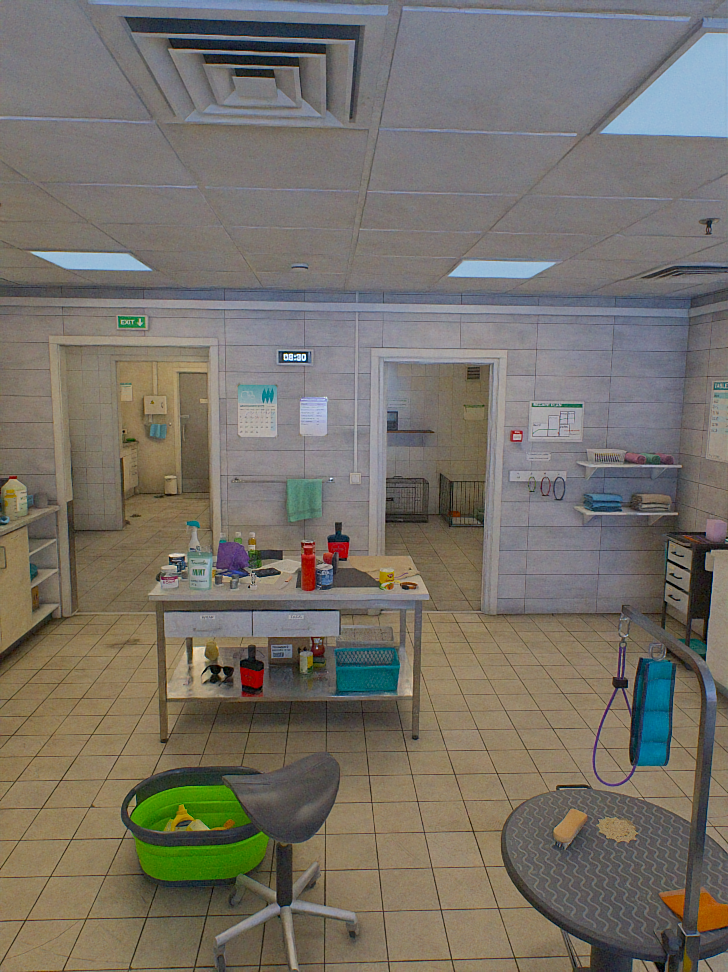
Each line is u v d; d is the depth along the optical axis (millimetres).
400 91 1630
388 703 3844
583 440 5231
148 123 1847
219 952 2063
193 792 2691
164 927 2235
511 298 5055
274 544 5232
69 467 5164
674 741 3463
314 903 2346
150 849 2370
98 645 4653
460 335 5075
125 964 2090
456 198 2537
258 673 3436
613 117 1744
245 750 3330
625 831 1811
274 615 3306
